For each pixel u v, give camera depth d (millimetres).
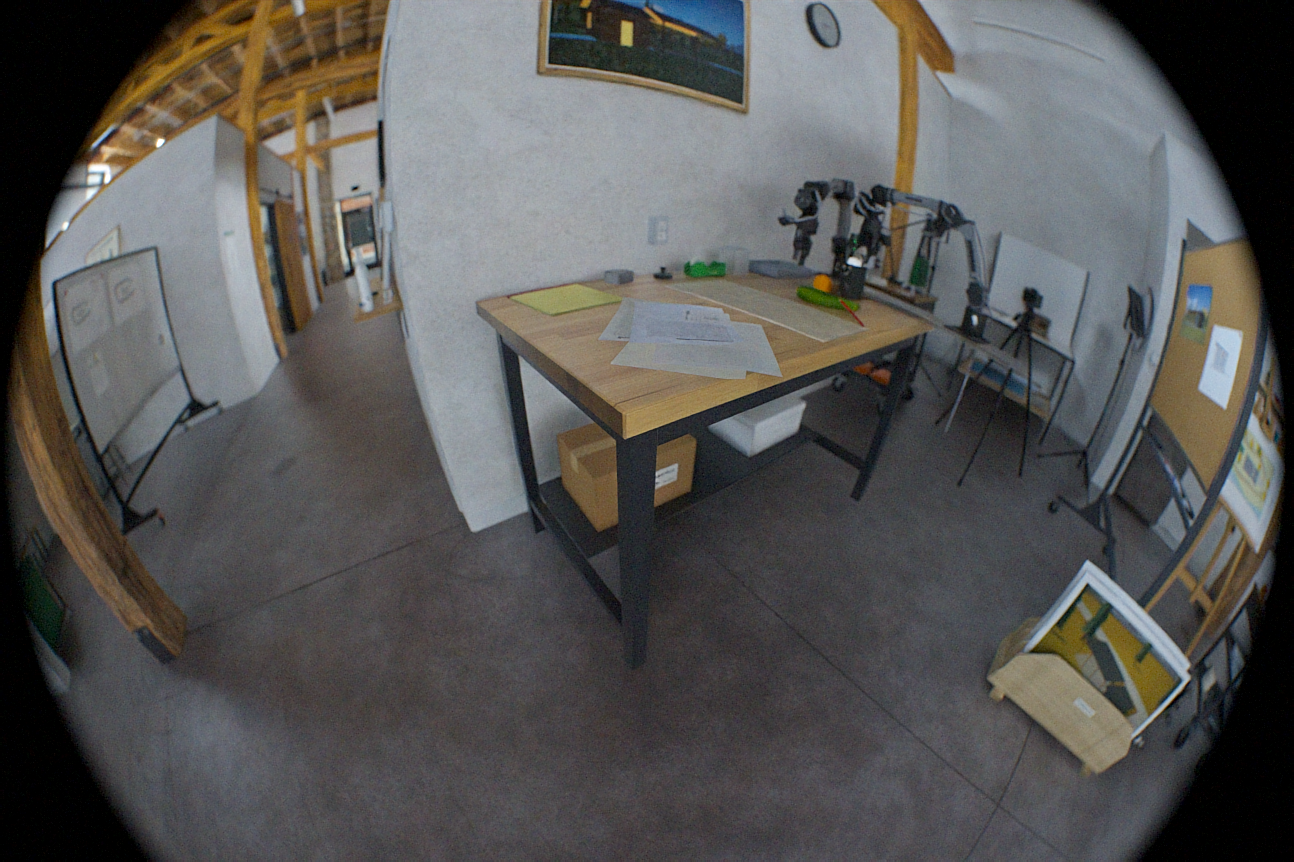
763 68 1132
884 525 1564
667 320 826
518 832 647
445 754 794
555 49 746
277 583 1139
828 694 977
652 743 887
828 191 1094
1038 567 1249
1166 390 617
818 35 1083
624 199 1198
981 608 1142
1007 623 1055
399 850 518
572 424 1565
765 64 1123
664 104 1055
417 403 2394
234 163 1677
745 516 1625
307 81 1868
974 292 874
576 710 960
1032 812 412
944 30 1506
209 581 1026
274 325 3208
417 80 619
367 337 3735
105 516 417
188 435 2059
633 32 810
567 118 929
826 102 1401
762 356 676
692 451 1314
